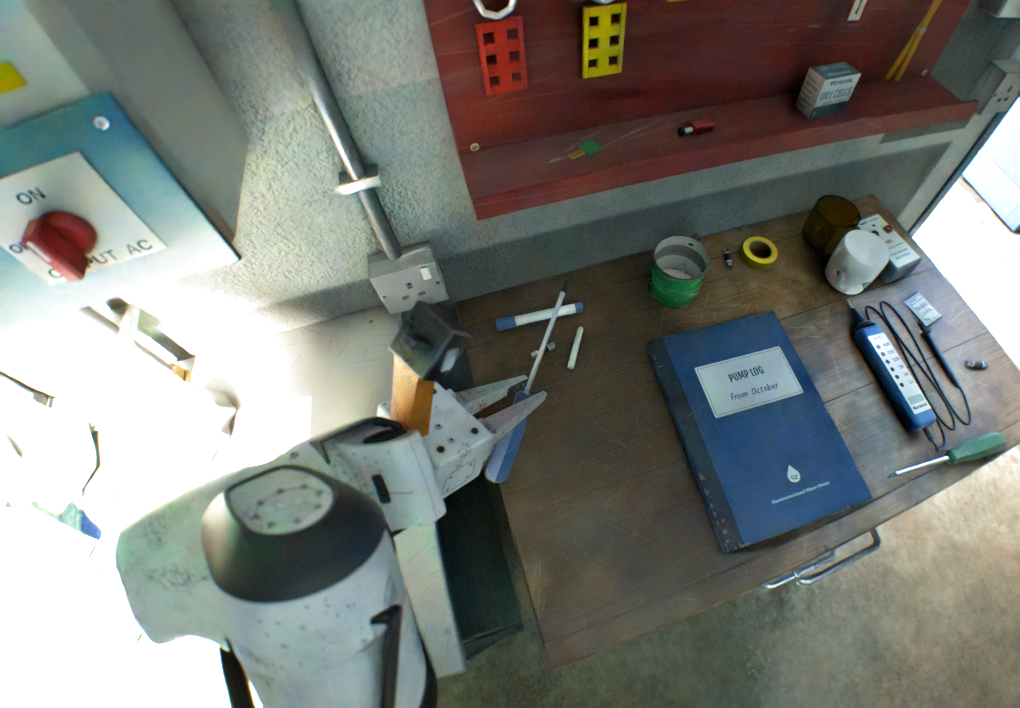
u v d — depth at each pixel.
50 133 0.221
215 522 0.220
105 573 0.472
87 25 0.207
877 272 0.693
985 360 0.685
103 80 0.223
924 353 0.692
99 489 0.525
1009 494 1.372
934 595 1.222
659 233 0.776
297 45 0.360
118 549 0.217
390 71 0.426
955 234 2.008
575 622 0.504
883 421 0.633
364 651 0.216
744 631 1.197
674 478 0.593
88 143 0.235
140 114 0.249
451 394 0.450
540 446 0.615
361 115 0.451
